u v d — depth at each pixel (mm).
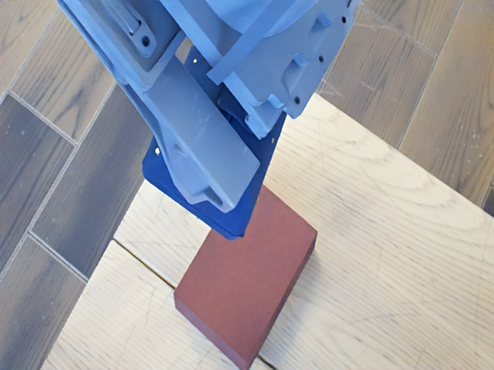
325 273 577
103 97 1529
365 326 563
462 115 1514
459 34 1577
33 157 1485
